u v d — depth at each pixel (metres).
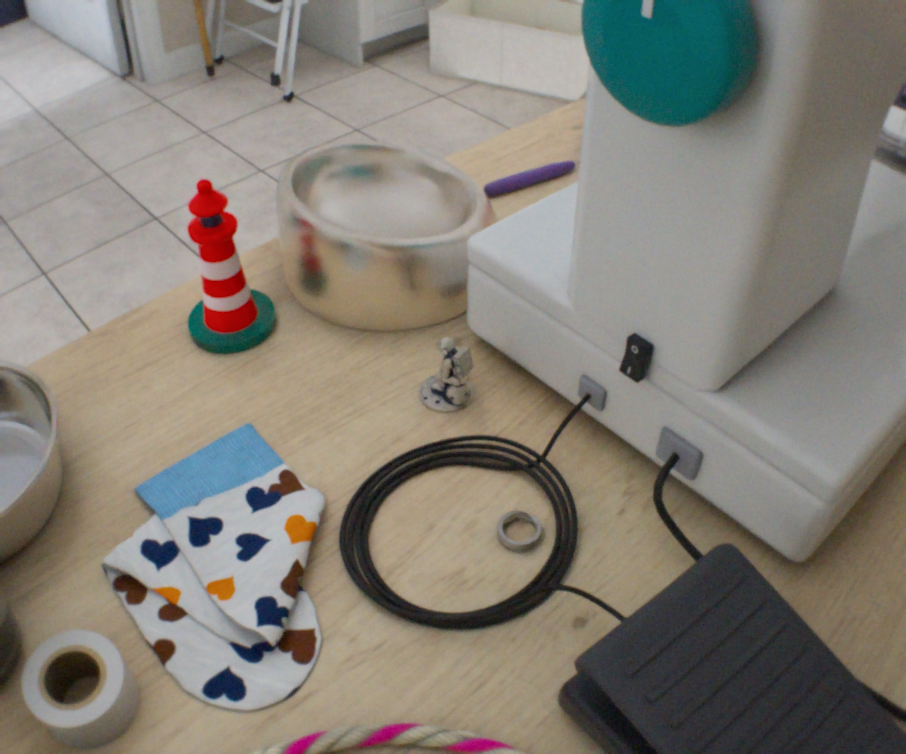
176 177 2.122
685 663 0.333
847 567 0.422
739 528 0.443
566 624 0.404
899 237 0.504
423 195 0.618
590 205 0.406
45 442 0.484
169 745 0.356
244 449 0.481
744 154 0.324
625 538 0.440
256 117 2.346
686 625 0.343
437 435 0.492
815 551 0.430
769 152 0.317
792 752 0.313
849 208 0.402
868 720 0.325
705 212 0.354
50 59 2.763
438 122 2.304
